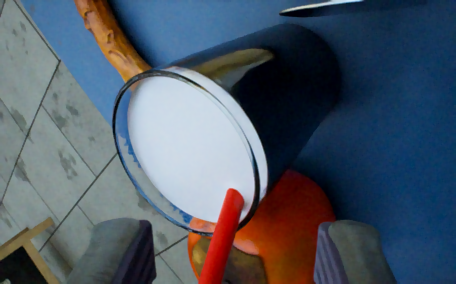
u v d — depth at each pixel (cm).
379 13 20.4
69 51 36.0
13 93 201.3
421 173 22.7
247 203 17.9
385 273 8.0
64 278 268.7
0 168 251.9
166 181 20.3
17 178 241.9
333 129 25.0
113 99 35.4
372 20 20.8
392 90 21.8
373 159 24.2
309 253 22.9
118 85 34.2
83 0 29.4
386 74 21.6
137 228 9.9
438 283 24.9
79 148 186.1
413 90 21.1
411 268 25.7
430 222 23.6
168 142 19.1
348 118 24.1
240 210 17.5
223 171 17.9
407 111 21.8
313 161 26.8
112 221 10.2
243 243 22.2
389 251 26.2
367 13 20.8
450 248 23.4
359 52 22.0
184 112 17.7
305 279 22.8
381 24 20.6
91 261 8.7
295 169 27.9
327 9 17.5
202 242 23.6
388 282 7.7
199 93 16.8
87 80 36.3
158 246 183.8
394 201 24.5
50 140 198.4
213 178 18.4
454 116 20.3
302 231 22.9
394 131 22.7
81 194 203.1
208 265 16.1
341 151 25.3
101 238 9.5
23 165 228.9
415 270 25.6
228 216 17.1
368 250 8.7
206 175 18.6
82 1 29.4
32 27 168.7
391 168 23.8
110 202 190.5
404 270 26.1
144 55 31.1
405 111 21.8
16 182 245.4
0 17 180.4
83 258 8.9
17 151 226.0
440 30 18.9
